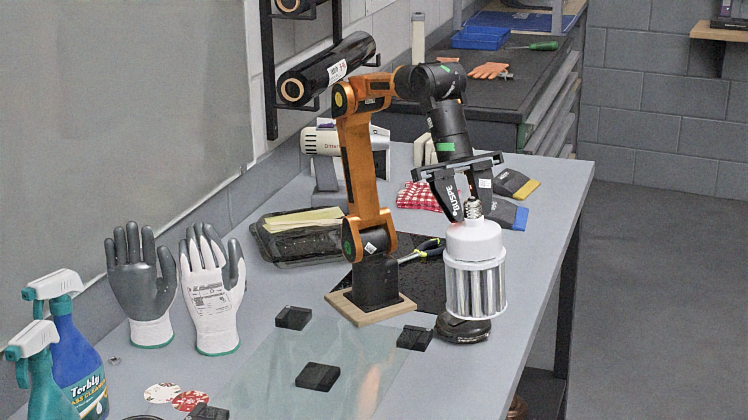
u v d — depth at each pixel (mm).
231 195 2155
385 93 1556
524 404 2608
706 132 4601
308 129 2192
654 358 3301
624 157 4833
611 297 3726
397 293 1808
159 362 1635
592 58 4724
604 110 4792
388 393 1537
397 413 1485
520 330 1722
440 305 1815
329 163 2214
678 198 4690
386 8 3064
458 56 3399
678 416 2979
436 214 2237
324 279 1925
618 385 3146
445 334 1673
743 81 4438
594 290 3784
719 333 3456
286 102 2248
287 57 2362
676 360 3287
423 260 2002
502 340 1690
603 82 4743
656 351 3344
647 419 2966
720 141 4586
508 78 3059
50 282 1340
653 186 4819
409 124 2881
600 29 4654
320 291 1876
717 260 4027
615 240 4231
